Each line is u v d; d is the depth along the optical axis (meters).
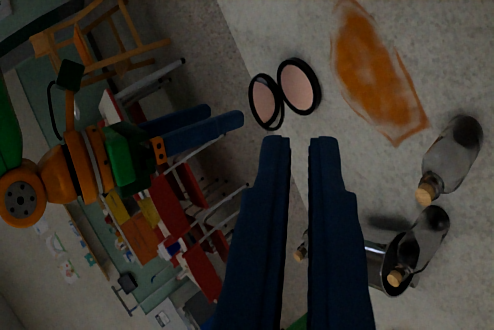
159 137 0.307
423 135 0.322
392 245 0.440
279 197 0.103
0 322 3.160
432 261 0.389
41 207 0.267
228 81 1.910
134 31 2.160
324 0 0.342
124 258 4.623
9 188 0.246
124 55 2.142
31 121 3.969
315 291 0.075
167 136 0.310
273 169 0.114
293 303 2.835
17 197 0.251
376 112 0.361
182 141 0.318
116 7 2.527
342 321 0.067
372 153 0.397
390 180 0.392
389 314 0.527
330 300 0.072
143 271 4.758
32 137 3.983
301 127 0.491
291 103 0.469
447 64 0.262
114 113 2.067
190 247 2.230
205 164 2.930
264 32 0.452
